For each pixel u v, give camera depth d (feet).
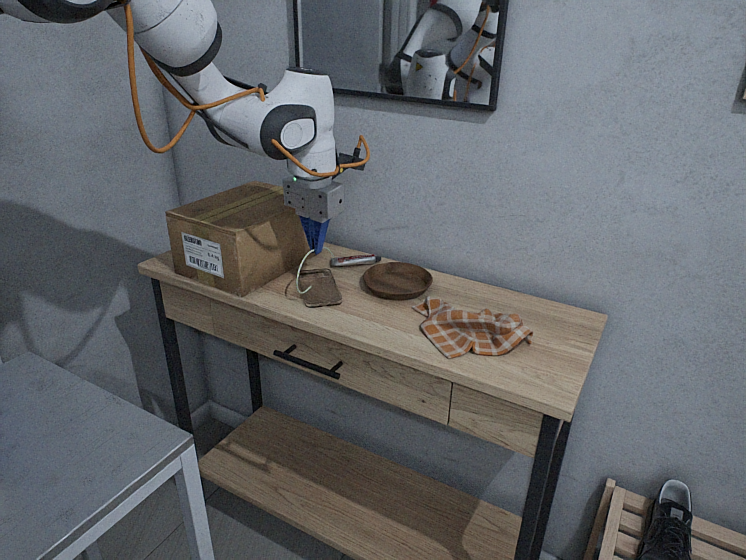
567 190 3.402
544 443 2.910
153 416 2.495
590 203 3.364
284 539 4.977
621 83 3.029
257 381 5.501
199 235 3.598
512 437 3.011
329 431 5.486
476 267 3.931
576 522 4.391
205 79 2.779
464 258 3.951
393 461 5.032
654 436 3.762
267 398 5.781
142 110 4.654
